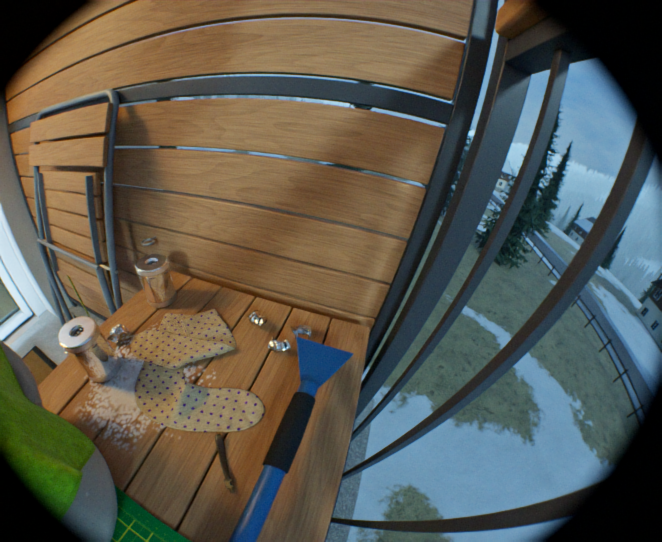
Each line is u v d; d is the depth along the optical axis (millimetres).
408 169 319
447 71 228
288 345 382
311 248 435
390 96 266
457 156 286
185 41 265
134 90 324
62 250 472
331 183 360
